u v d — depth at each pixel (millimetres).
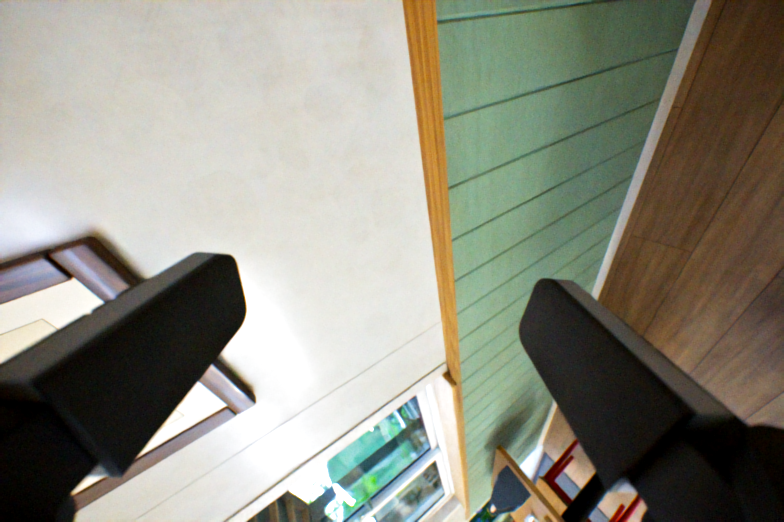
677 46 656
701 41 685
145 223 264
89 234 246
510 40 393
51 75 199
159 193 260
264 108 275
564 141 574
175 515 447
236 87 257
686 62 714
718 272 850
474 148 446
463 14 340
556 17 420
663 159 846
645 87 658
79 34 197
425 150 395
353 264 421
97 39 203
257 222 319
